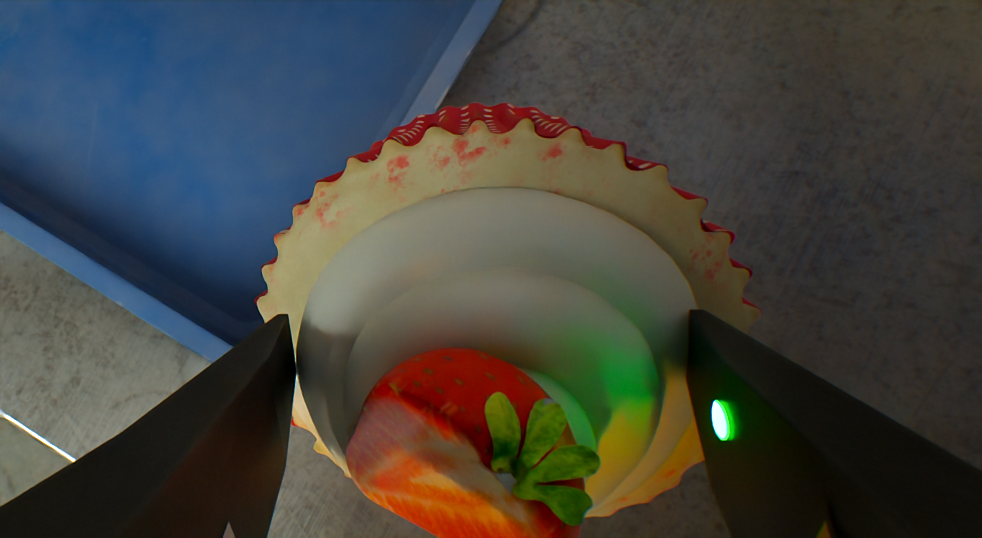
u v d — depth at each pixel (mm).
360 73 306
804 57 272
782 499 83
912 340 245
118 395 303
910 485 69
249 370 108
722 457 96
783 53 274
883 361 245
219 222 306
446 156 117
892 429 77
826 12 274
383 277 112
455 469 96
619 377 103
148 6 337
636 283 105
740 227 264
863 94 265
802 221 260
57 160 330
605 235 106
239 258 300
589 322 102
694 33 283
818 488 76
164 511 86
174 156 317
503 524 94
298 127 307
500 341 103
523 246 106
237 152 311
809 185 262
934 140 256
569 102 288
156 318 276
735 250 263
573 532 92
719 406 95
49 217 323
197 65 324
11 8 355
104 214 319
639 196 110
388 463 109
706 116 275
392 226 114
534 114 142
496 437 90
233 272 299
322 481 277
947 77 260
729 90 275
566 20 295
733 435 93
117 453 93
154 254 309
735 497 94
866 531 70
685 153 274
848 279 253
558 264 106
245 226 303
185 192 312
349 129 302
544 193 111
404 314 108
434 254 109
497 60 298
